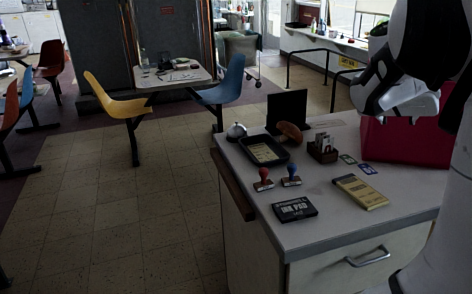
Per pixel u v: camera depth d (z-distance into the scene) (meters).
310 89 4.620
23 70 6.365
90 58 4.021
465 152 0.269
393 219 0.818
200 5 4.006
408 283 0.317
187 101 4.375
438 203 0.864
